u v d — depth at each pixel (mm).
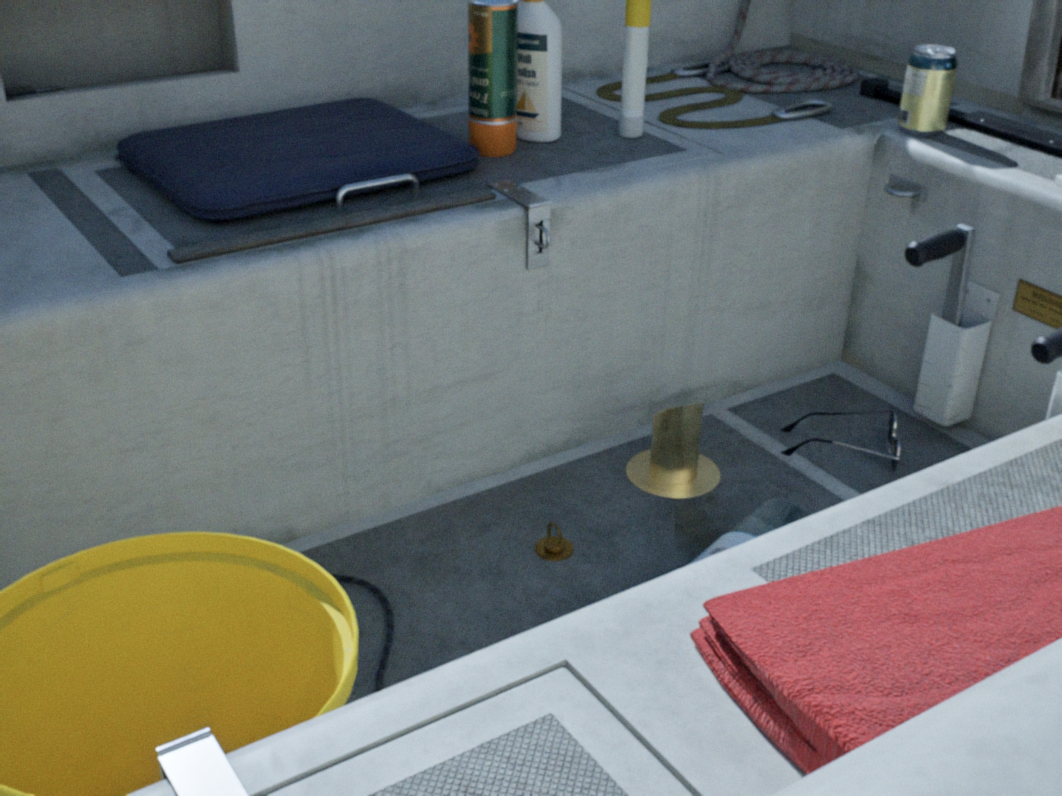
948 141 1750
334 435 1478
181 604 1055
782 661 723
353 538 1516
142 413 1327
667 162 1649
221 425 1387
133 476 1353
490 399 1589
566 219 1534
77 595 1013
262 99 1724
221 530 1446
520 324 1564
